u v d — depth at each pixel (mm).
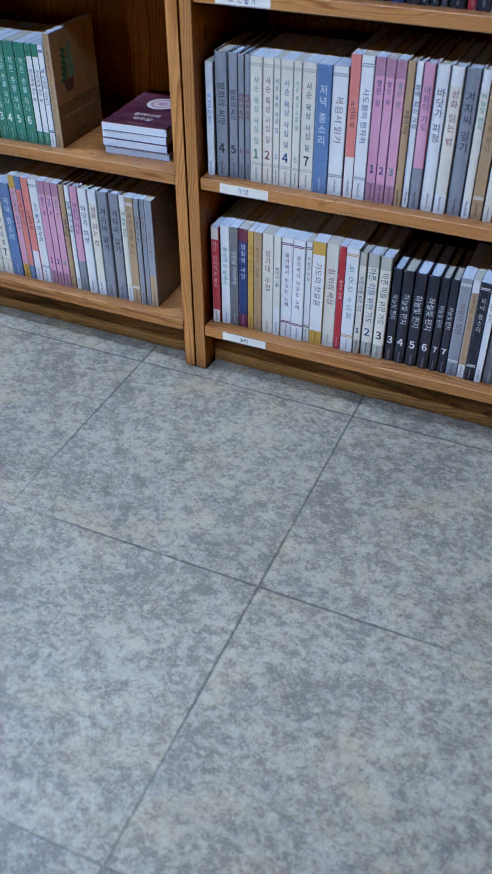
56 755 1075
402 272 1445
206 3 1284
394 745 1083
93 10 1678
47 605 1260
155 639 1212
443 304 1448
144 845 987
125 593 1277
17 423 1590
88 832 999
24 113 1565
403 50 1273
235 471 1484
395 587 1282
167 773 1056
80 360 1748
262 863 971
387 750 1078
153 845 987
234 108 1391
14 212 1718
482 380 1507
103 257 1696
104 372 1714
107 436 1560
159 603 1262
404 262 1465
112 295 1741
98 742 1089
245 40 1389
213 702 1133
